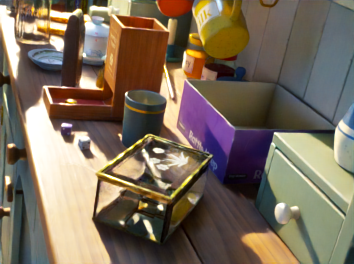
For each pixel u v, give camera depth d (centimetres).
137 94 94.3
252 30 120.3
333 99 94.2
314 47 99.4
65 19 153.6
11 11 149.6
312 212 69.5
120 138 96.0
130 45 96.7
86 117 100.1
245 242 74.4
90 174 83.2
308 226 70.3
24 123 94.9
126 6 147.0
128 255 67.4
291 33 106.3
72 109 98.5
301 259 71.7
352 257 63.2
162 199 67.8
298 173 72.4
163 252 69.2
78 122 98.7
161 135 100.2
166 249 69.9
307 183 70.5
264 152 87.9
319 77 97.9
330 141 78.9
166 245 70.6
